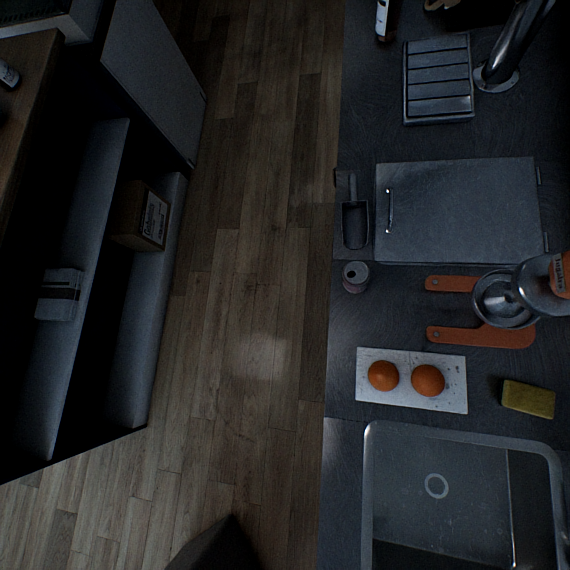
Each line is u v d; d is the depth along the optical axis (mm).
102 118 1568
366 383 717
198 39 2446
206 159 2141
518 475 721
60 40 1144
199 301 1890
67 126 1463
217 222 1998
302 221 1866
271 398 1657
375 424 702
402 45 910
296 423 1599
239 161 2075
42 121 1345
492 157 790
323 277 1753
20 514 1816
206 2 2529
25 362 1312
